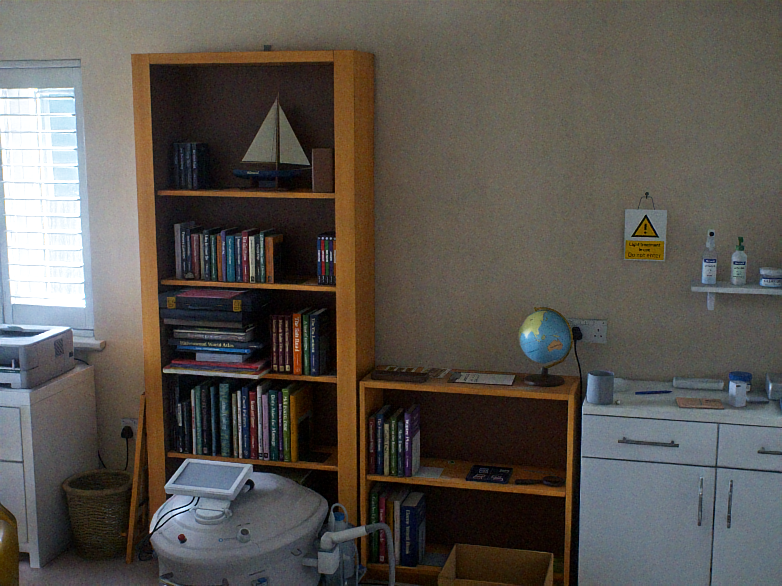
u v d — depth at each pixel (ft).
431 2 13.220
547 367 13.105
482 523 14.066
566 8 12.822
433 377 13.403
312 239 14.025
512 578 12.751
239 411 13.812
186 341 13.818
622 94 12.819
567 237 13.264
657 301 13.112
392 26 13.392
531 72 13.049
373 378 13.276
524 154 13.233
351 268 13.030
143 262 13.734
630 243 13.003
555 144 13.117
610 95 12.856
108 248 14.912
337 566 12.043
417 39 13.338
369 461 13.459
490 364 13.781
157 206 13.635
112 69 14.456
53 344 14.365
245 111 13.973
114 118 14.566
